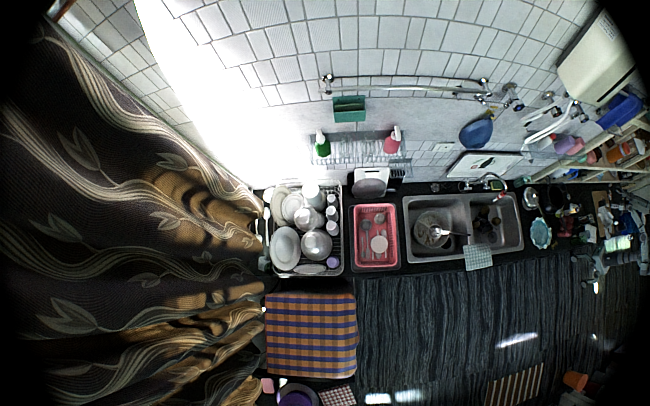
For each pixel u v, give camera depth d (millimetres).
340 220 1443
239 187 1123
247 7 361
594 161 897
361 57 520
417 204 1540
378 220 1384
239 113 740
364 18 403
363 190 1395
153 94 573
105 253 421
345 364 1127
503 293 1861
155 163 596
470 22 366
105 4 234
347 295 1268
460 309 1897
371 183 1336
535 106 598
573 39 282
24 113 173
